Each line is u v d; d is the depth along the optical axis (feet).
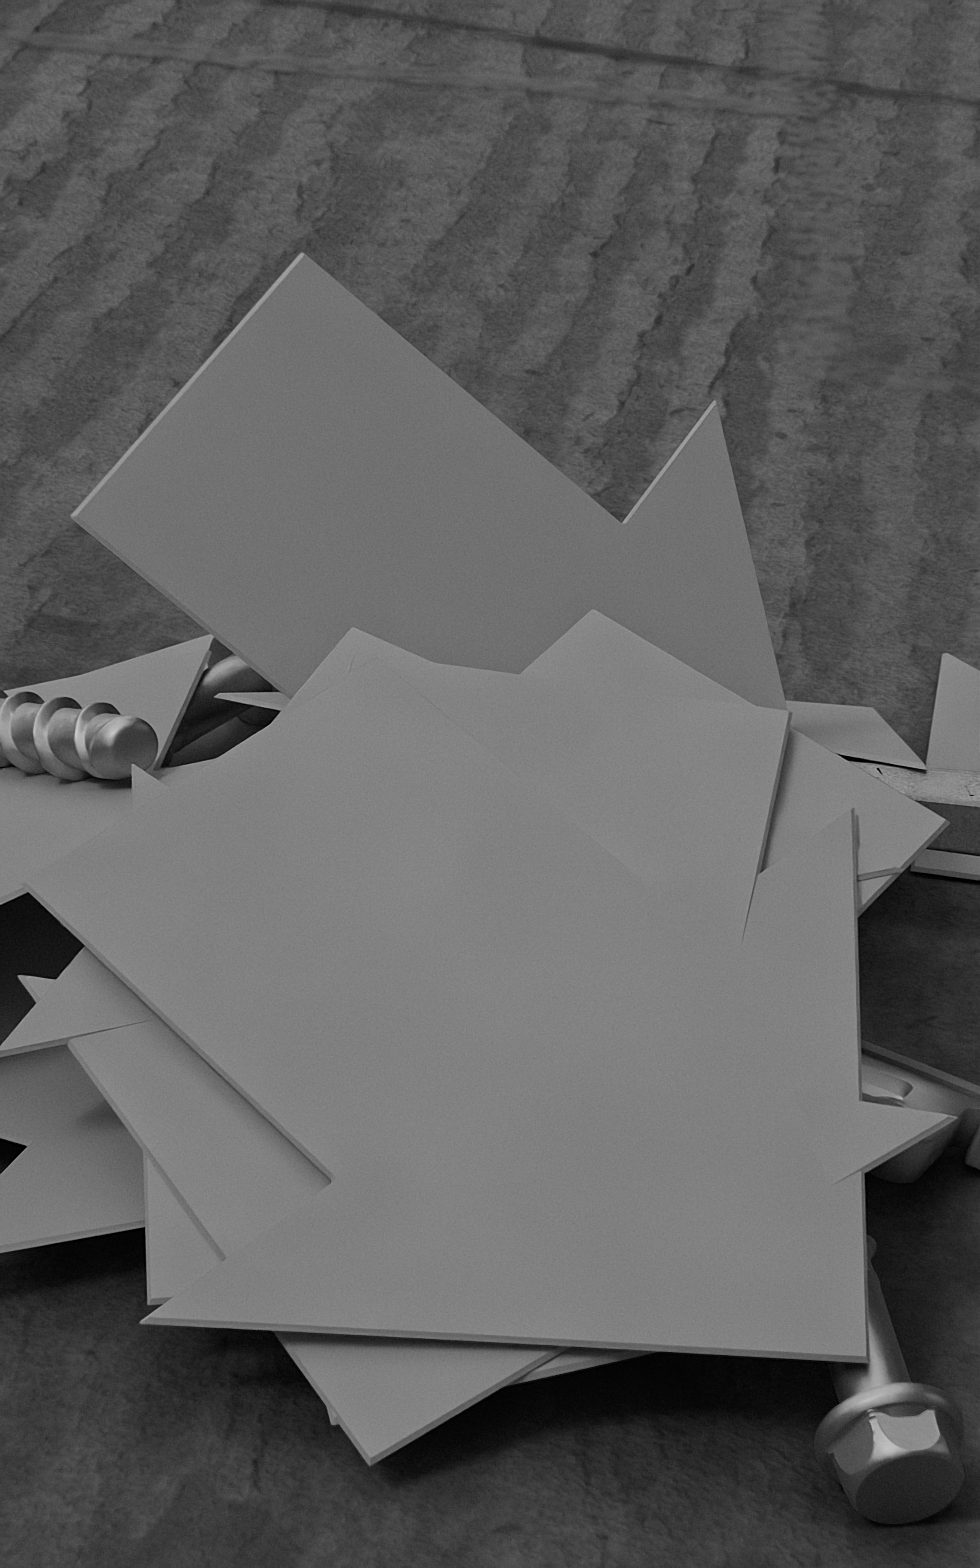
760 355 2.871
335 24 3.671
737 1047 1.659
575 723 1.790
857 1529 1.544
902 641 2.387
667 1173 1.613
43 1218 1.653
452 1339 1.556
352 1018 1.664
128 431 2.630
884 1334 1.577
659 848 1.737
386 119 3.385
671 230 3.144
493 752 1.779
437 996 1.674
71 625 2.319
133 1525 1.513
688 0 3.853
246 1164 1.627
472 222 3.126
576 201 3.200
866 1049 1.802
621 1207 1.600
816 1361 1.651
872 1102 1.760
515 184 3.232
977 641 2.395
